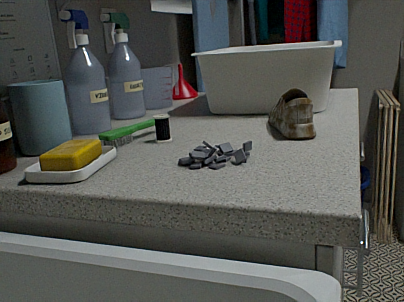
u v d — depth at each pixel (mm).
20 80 794
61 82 718
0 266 518
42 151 705
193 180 530
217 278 414
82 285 477
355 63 2412
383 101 1993
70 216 525
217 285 413
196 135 776
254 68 891
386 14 2286
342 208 414
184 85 1279
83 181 559
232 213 443
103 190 518
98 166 596
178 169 580
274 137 717
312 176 512
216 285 413
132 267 447
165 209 471
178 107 1117
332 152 605
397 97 2386
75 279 478
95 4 1018
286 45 1218
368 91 2431
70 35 789
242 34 1922
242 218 440
